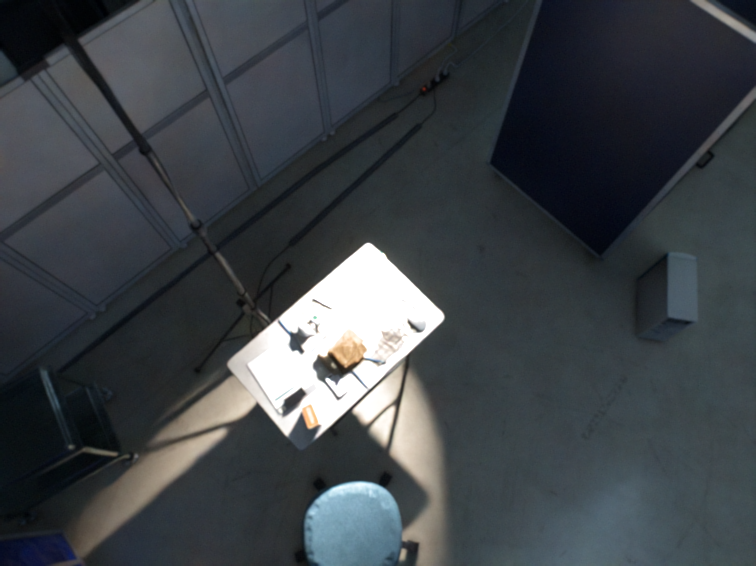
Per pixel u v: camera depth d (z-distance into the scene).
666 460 3.263
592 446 3.298
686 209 3.880
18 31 3.359
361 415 3.382
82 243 3.073
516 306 3.629
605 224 3.308
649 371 3.460
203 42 2.678
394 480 3.242
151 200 3.232
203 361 3.387
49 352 3.550
